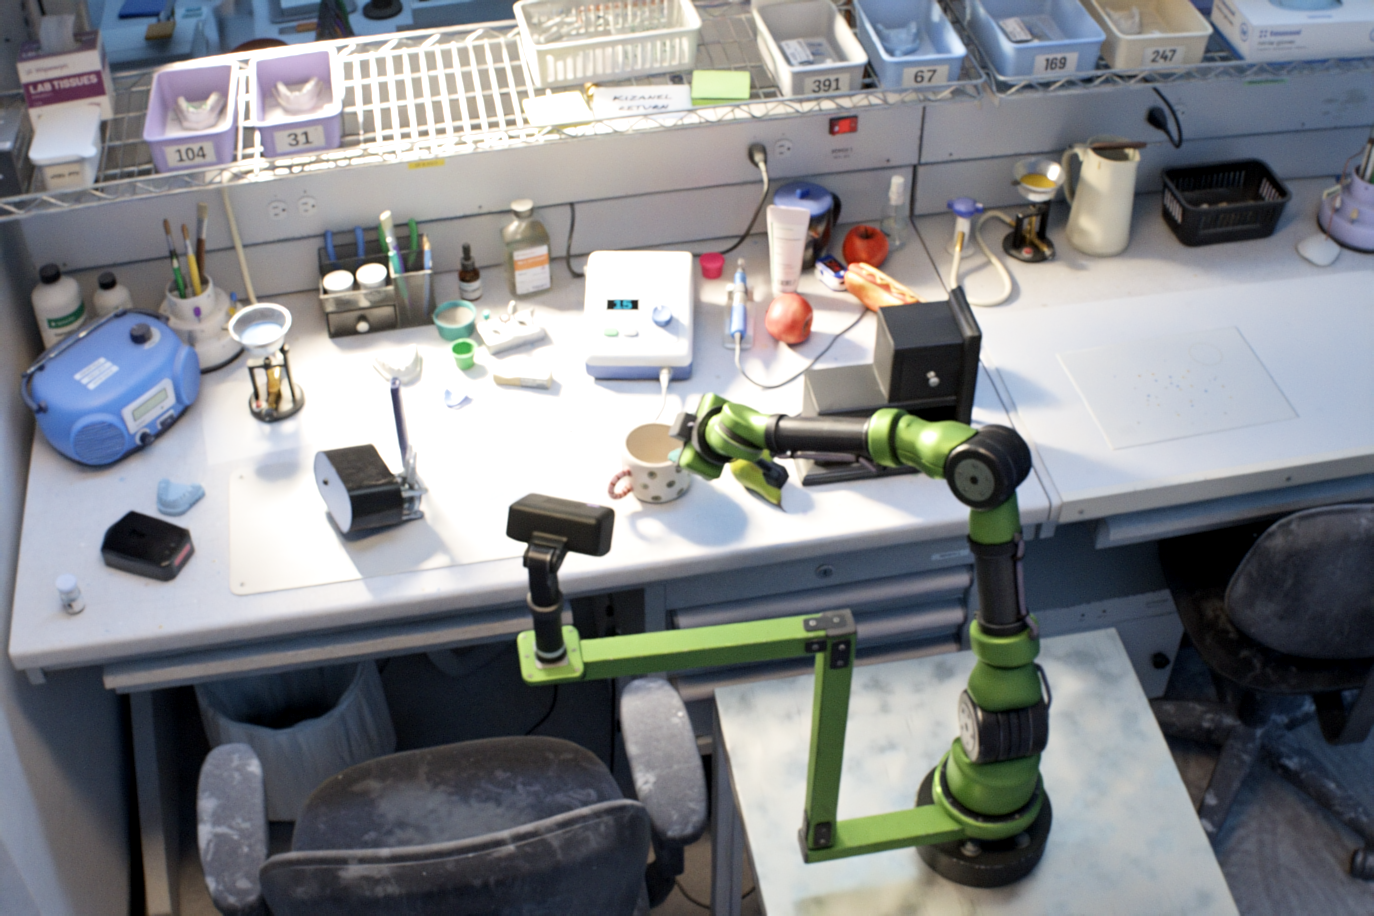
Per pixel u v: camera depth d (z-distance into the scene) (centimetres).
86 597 214.4
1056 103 262.4
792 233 249.9
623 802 179.9
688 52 229.1
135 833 277.8
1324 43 233.8
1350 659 246.6
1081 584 286.0
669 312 242.7
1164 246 269.6
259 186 244.2
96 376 227.5
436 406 241.3
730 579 230.7
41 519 224.7
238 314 233.3
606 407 241.0
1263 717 282.8
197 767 297.4
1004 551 177.1
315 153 212.7
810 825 187.9
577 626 322.5
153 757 275.6
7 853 203.3
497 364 244.6
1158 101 265.8
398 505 219.7
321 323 255.1
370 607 214.5
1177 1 237.5
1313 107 272.4
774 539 222.3
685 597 231.4
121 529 218.9
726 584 231.3
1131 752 211.7
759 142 257.0
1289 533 225.2
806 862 192.1
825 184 266.3
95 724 263.8
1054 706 217.3
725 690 219.7
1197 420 238.3
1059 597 283.8
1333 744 248.3
